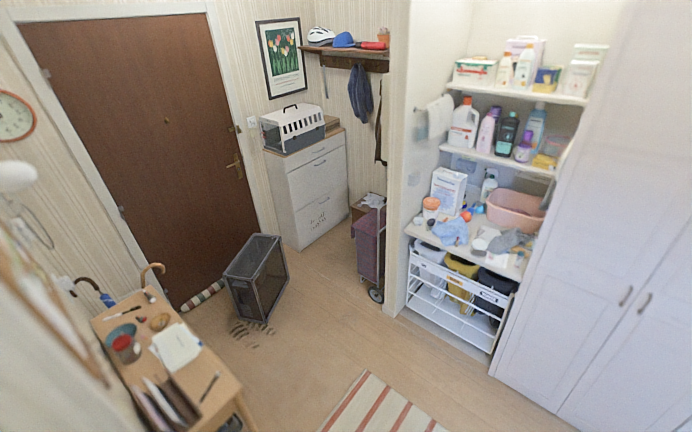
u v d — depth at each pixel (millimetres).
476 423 1838
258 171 2766
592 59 1472
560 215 1317
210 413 1184
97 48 1670
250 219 2874
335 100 2972
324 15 2614
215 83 2216
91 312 2078
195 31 2006
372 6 2310
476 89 1683
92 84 1702
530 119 1768
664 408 1411
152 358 1380
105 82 1741
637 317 1306
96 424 743
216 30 2091
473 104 2022
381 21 2319
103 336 1484
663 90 957
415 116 1666
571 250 1354
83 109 1707
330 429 1838
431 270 2086
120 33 1722
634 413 1517
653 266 1186
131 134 1920
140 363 1363
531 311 1625
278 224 3176
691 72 906
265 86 2537
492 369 2021
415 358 2183
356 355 2219
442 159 2164
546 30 1613
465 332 2223
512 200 2078
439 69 1703
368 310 2536
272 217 3080
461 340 2281
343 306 2579
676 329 1232
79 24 1589
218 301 2672
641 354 1366
